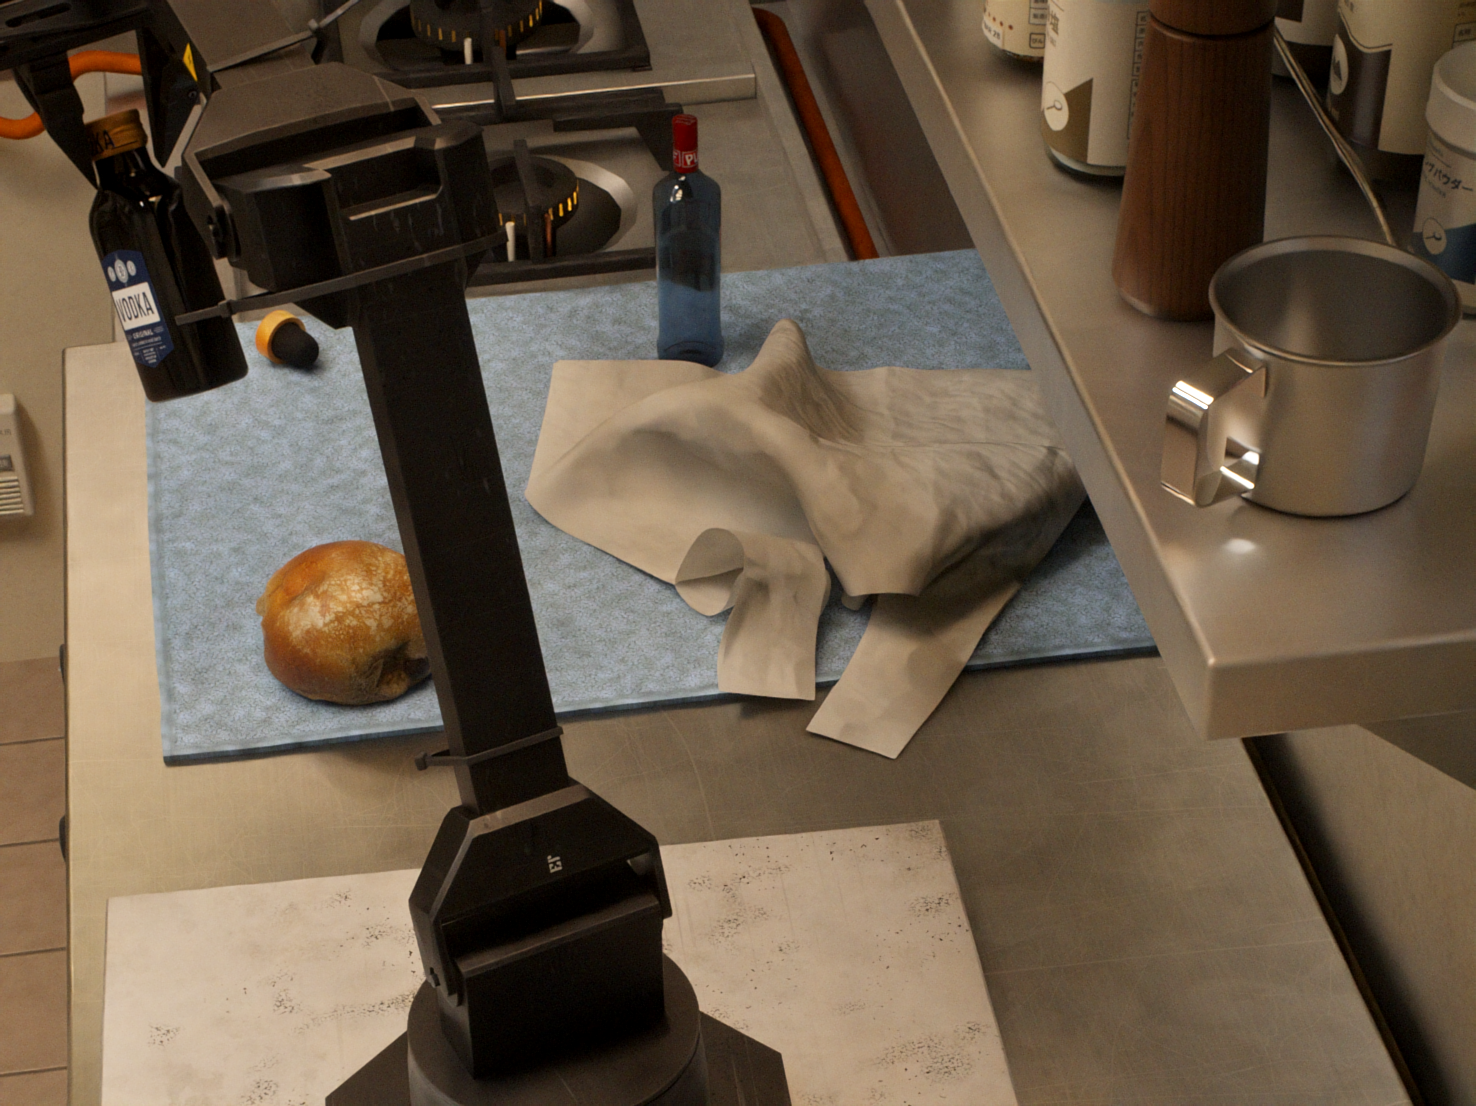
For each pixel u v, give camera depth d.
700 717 1.603
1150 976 1.446
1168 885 1.494
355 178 1.155
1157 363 1.005
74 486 1.782
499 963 1.234
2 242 2.709
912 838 1.499
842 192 2.344
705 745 1.585
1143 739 1.578
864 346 1.863
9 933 2.702
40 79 1.443
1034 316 1.042
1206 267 1.009
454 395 1.170
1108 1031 1.419
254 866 1.525
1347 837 1.471
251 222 1.144
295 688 1.607
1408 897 1.395
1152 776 1.556
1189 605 0.905
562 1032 1.274
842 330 1.877
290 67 1.233
